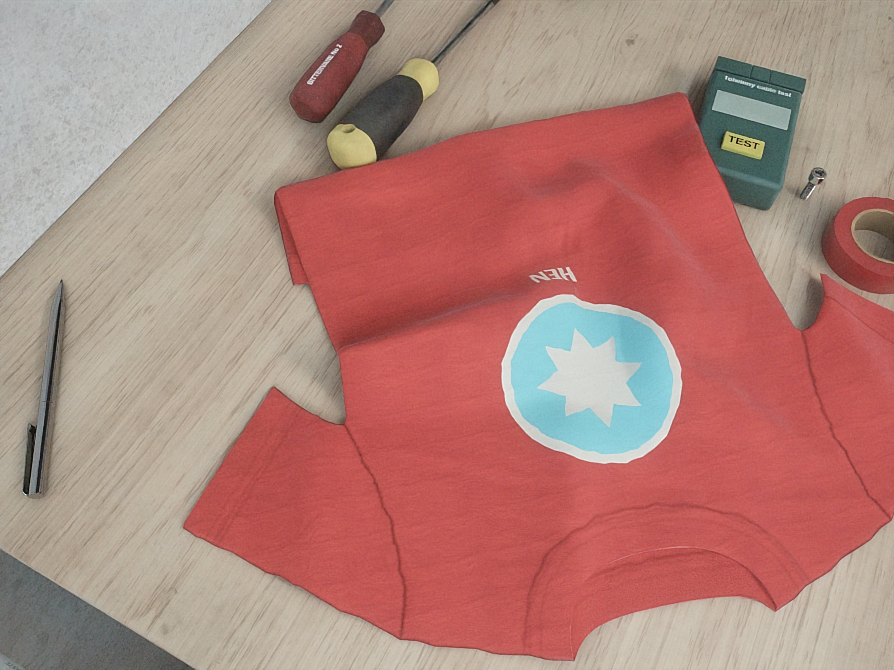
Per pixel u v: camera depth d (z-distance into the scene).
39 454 0.410
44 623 0.690
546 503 0.402
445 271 0.478
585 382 0.441
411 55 0.577
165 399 0.436
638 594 0.387
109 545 0.395
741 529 0.401
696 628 0.382
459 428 0.427
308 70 0.526
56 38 0.438
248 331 0.458
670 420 0.427
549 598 0.376
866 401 0.434
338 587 0.382
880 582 0.395
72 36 0.447
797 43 0.593
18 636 0.661
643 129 0.521
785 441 0.419
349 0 0.606
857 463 0.420
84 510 0.404
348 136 0.493
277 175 0.517
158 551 0.394
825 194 0.520
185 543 0.397
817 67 0.580
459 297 0.463
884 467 0.420
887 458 0.423
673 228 0.492
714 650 0.377
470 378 0.431
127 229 0.493
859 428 0.429
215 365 0.447
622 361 0.448
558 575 0.380
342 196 0.486
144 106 0.526
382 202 0.490
